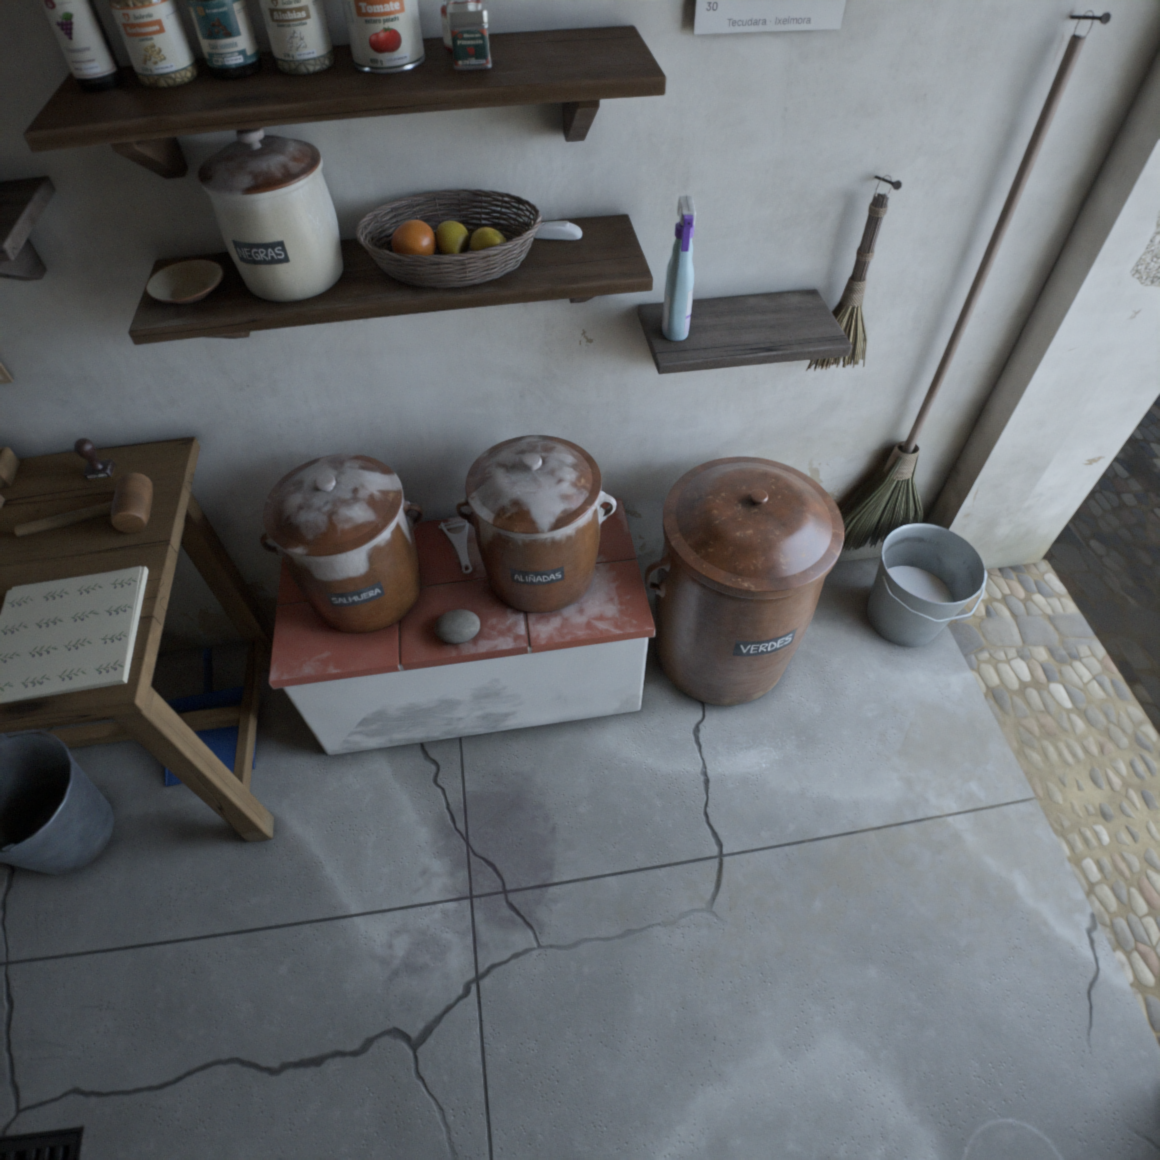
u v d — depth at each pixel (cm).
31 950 167.6
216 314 117.7
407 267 117.3
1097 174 143.9
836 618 223.3
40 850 162.6
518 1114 149.9
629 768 195.3
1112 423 188.6
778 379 173.7
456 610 169.6
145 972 165.3
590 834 184.9
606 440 180.2
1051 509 214.4
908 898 175.1
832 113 127.7
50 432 152.5
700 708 205.7
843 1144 146.2
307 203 109.9
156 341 117.3
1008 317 169.4
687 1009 161.5
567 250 128.3
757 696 204.4
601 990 163.9
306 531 145.9
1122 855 180.2
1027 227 151.3
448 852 182.3
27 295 129.5
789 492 169.4
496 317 149.2
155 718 134.3
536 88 97.9
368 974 165.8
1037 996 161.8
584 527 155.7
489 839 184.2
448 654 167.1
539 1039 158.1
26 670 121.5
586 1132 148.0
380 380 156.5
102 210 120.7
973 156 137.5
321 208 112.7
